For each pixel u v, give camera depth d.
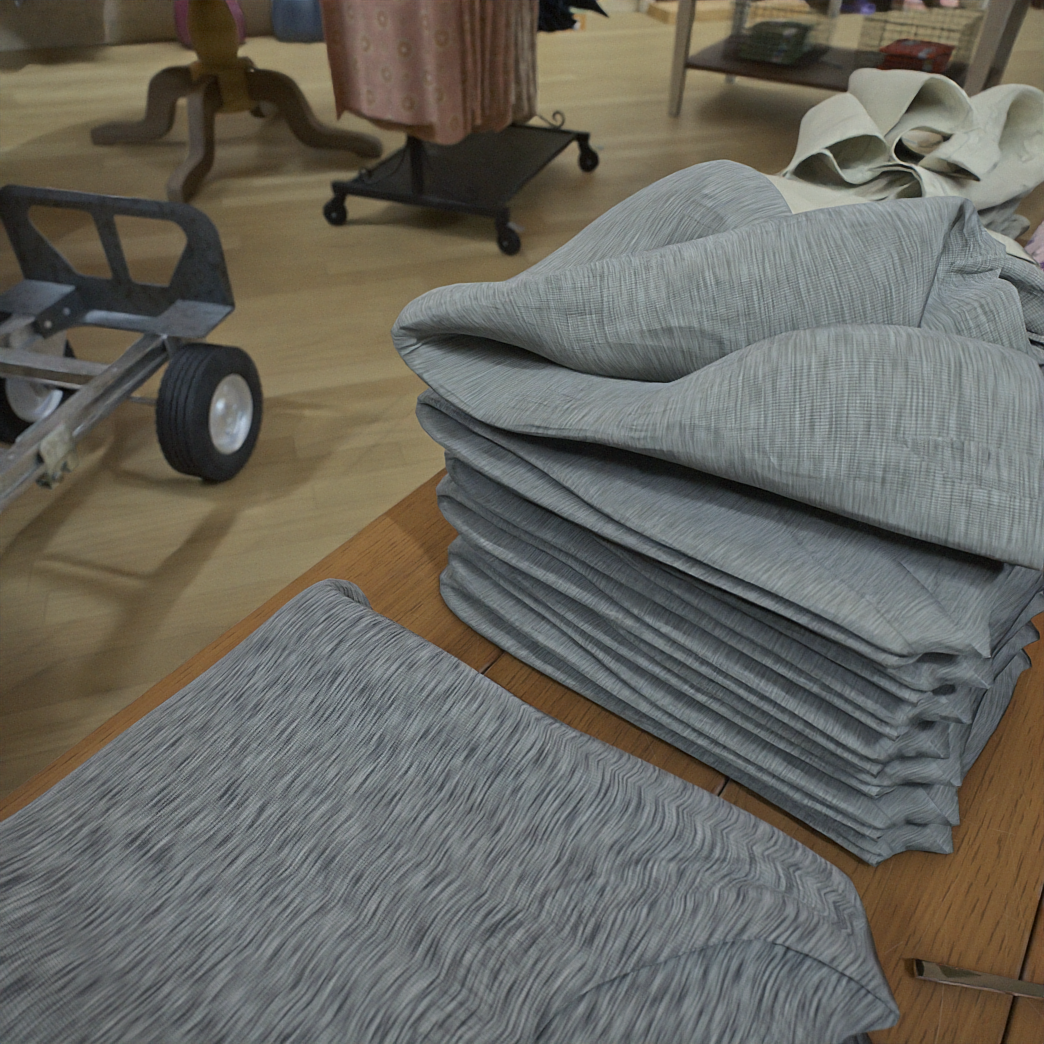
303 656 0.361
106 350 2.001
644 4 5.014
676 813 0.313
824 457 0.325
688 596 0.392
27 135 3.203
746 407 0.326
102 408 1.382
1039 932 0.380
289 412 1.811
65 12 4.197
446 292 0.386
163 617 1.364
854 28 4.786
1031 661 0.498
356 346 2.026
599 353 0.369
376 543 0.570
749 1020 0.276
